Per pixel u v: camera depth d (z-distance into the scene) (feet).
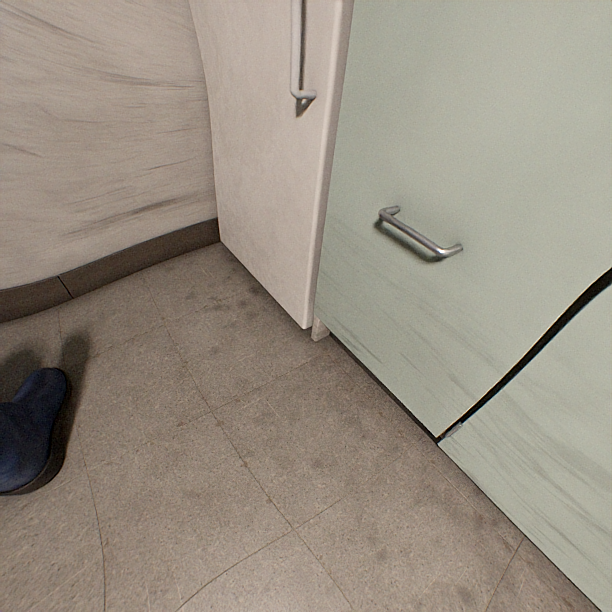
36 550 1.358
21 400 1.636
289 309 2.488
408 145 0.970
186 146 2.336
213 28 1.556
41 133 1.752
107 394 1.992
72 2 1.584
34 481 1.452
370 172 1.187
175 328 2.481
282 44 1.178
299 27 0.951
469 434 1.382
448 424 1.491
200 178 2.673
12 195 1.860
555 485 1.042
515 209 0.782
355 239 1.478
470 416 1.336
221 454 1.833
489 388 1.175
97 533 1.404
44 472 1.486
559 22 0.581
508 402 1.111
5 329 2.277
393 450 1.952
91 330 2.370
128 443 1.777
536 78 0.617
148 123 2.014
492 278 0.968
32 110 1.690
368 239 1.404
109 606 1.247
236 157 2.072
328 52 1.011
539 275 0.812
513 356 1.017
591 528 1.005
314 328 2.425
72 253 2.337
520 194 0.747
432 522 1.618
